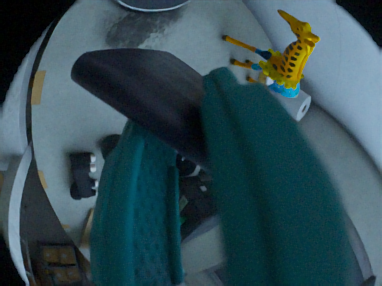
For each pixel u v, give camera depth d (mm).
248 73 234
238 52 182
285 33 129
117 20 56
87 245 310
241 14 110
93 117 137
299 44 57
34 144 74
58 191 152
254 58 206
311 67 177
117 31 70
